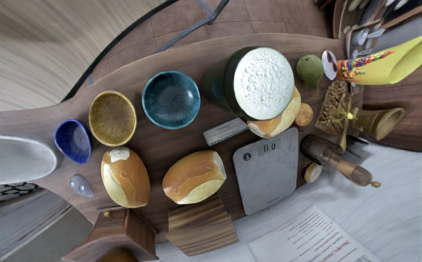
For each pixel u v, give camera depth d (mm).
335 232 223
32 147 162
